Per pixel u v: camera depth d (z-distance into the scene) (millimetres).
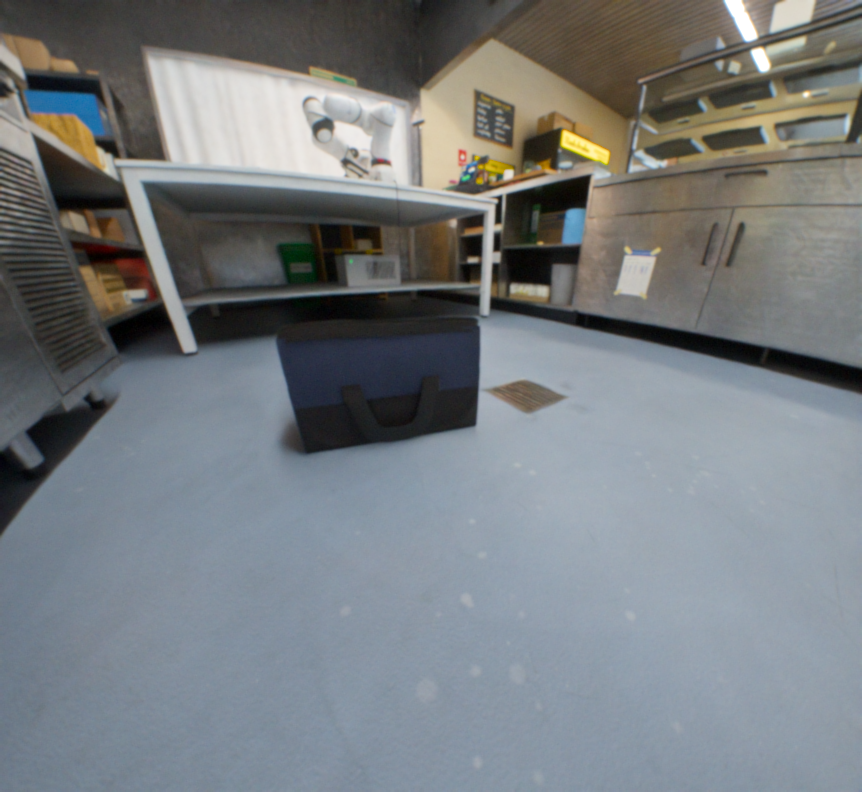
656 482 534
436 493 510
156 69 1521
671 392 924
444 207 1997
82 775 189
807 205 923
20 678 239
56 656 261
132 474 537
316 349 537
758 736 219
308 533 429
